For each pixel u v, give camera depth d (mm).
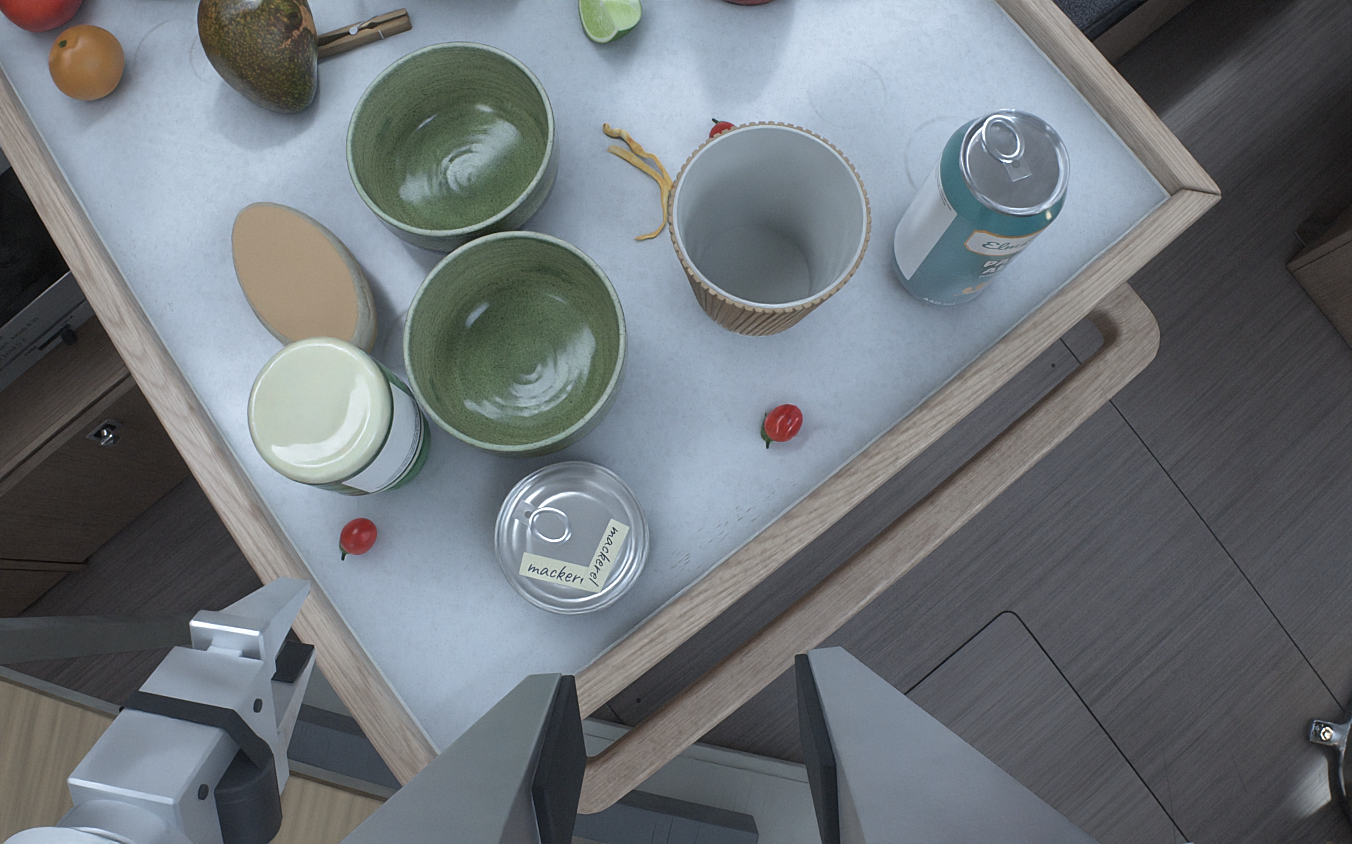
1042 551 1448
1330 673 1402
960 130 458
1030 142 448
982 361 561
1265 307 1502
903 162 603
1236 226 1525
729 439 577
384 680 556
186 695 374
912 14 620
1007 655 1424
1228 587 1430
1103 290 566
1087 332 1501
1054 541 1450
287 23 561
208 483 559
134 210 611
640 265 595
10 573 1306
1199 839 1368
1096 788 1387
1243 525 1445
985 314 586
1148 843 1370
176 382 572
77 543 1384
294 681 475
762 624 1441
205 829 347
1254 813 1371
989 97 609
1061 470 1467
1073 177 599
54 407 1139
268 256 550
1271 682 1404
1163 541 1445
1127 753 1394
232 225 607
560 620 562
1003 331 584
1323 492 1450
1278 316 1499
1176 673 1411
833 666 138
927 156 603
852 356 583
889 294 589
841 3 622
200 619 407
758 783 1261
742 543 565
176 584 1470
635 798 1209
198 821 340
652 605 562
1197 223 1528
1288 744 1387
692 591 544
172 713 362
